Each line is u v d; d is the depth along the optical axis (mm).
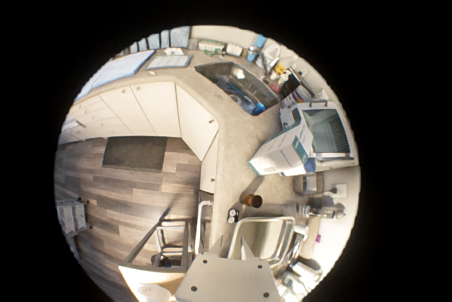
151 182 1161
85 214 903
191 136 862
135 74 326
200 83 377
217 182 359
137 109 610
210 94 379
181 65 356
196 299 51
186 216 1198
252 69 465
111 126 770
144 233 1089
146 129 946
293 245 366
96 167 1016
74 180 885
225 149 366
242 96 655
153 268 377
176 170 1221
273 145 266
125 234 1035
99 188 1010
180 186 1215
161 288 331
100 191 1011
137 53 308
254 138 392
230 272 86
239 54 430
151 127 914
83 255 740
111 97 401
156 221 1133
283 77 345
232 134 376
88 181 968
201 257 113
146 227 1103
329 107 178
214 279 77
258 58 429
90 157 995
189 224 1196
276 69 439
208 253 132
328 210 270
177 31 229
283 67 375
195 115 548
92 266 758
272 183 390
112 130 855
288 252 376
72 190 858
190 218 1204
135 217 1089
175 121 831
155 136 1199
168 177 1200
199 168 1267
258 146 392
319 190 383
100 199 1001
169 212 1170
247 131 389
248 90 597
